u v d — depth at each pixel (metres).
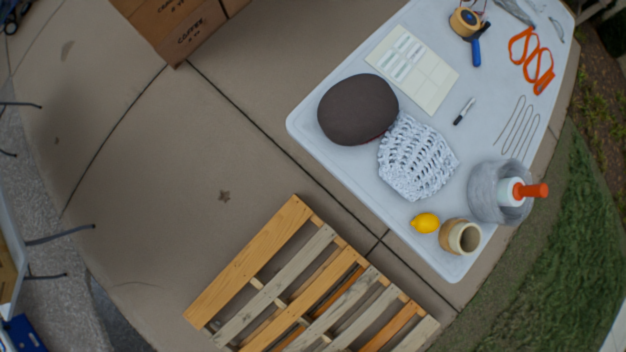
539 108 0.748
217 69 1.516
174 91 1.500
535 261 1.399
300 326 1.349
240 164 1.456
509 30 0.783
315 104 0.733
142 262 1.386
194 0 1.179
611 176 1.473
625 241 1.402
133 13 0.916
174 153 1.459
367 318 1.256
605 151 1.499
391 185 0.681
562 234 1.398
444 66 0.750
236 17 1.559
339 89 0.621
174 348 1.325
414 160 0.674
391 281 1.380
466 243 0.658
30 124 1.475
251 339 1.334
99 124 1.476
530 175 1.469
